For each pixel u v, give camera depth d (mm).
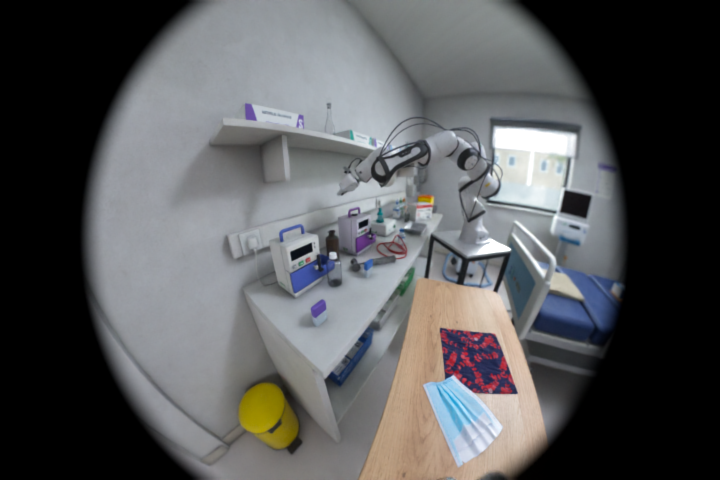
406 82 1698
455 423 241
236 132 394
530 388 251
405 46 1201
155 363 351
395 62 1400
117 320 258
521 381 276
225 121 323
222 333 585
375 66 1138
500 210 2138
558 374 714
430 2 677
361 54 972
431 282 731
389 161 630
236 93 475
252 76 499
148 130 286
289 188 773
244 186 594
